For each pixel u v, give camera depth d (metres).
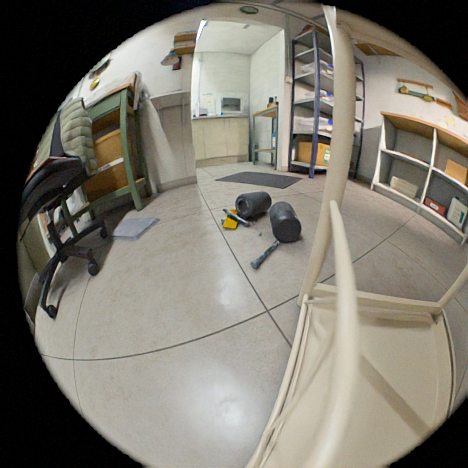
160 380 0.158
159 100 0.532
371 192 1.223
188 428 0.096
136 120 0.604
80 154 0.229
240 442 0.092
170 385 0.156
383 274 0.376
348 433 0.079
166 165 1.025
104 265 0.368
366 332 0.226
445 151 0.540
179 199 0.885
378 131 1.197
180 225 0.593
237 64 1.515
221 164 2.425
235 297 0.327
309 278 0.249
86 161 0.288
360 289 0.339
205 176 1.500
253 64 1.540
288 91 1.052
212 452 0.064
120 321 0.229
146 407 0.101
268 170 1.709
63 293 0.199
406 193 1.007
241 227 0.575
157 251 0.449
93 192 0.540
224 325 0.271
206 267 0.400
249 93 2.110
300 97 1.141
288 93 1.069
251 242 0.497
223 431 0.106
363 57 0.543
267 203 0.627
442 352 0.111
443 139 0.436
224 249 0.465
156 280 0.348
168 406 0.121
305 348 0.216
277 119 1.357
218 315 0.288
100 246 0.465
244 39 0.809
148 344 0.209
